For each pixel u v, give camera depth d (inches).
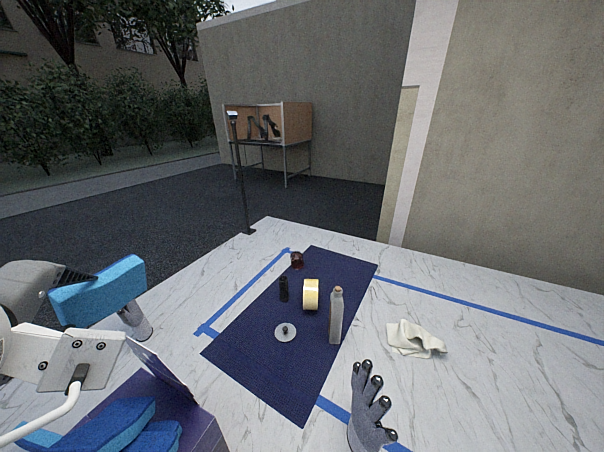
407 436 18.95
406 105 41.34
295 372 23.61
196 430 14.29
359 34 139.42
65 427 19.90
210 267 39.80
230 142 172.63
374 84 146.42
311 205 137.97
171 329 28.64
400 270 38.16
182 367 24.37
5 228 117.43
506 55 32.76
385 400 13.25
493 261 44.83
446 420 19.86
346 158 176.41
